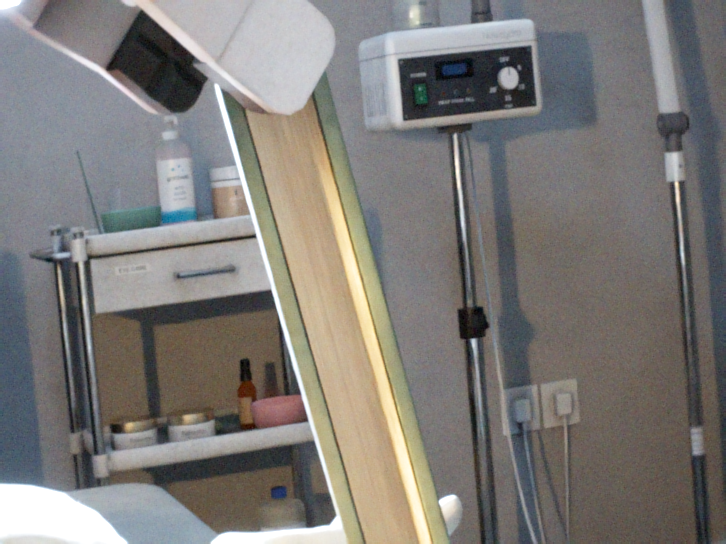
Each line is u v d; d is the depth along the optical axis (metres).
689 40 4.023
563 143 3.945
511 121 3.911
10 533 1.400
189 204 3.560
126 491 1.986
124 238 3.282
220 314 3.748
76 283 3.502
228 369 3.755
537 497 3.950
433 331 3.875
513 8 3.906
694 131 4.032
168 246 3.310
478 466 3.585
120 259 3.288
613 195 3.981
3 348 3.626
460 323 3.573
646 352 4.013
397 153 3.843
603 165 3.973
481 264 3.901
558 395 3.924
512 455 3.671
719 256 4.056
